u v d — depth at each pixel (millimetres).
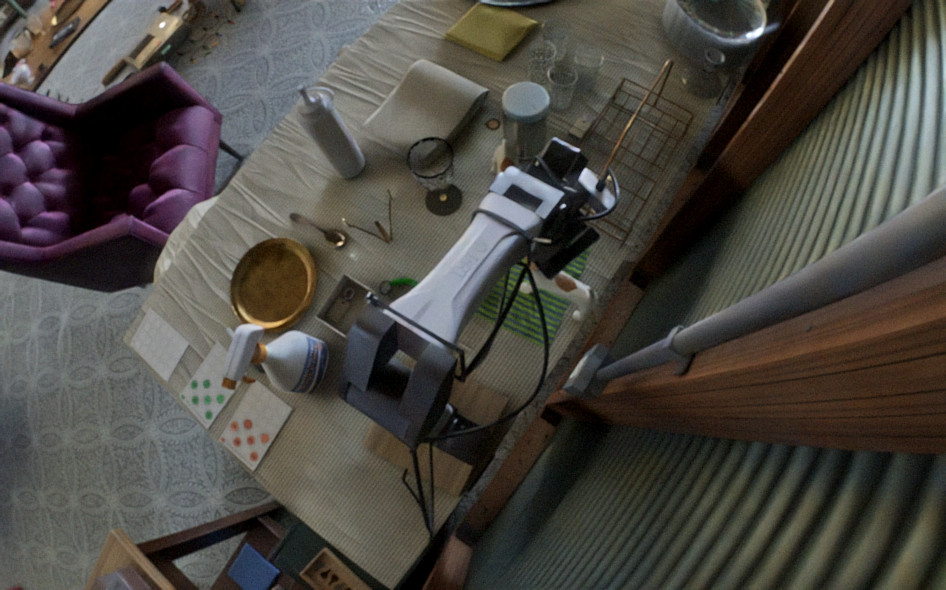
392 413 406
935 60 275
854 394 158
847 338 136
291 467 812
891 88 373
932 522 124
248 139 2045
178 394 858
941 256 91
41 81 1414
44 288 1989
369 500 789
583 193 614
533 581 626
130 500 1700
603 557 457
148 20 2396
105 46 2400
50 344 1908
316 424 826
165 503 1689
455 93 919
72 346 1891
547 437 1610
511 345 833
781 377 196
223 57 2202
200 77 2185
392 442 797
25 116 1240
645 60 950
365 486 796
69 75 2389
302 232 913
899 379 126
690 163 1847
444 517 774
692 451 438
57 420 1812
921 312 100
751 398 248
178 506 1683
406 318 378
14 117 1182
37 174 1313
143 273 1540
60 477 1745
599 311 1740
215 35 2258
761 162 831
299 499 797
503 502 1571
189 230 953
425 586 1053
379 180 925
